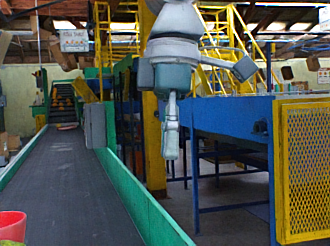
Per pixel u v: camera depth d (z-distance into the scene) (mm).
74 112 5120
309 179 1741
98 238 810
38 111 5087
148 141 3828
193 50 403
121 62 5702
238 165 5352
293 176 1717
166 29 399
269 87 4248
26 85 11515
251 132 1817
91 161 1833
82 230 865
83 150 2252
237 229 2918
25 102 11535
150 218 758
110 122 1642
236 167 5346
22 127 11552
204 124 2551
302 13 10858
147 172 3948
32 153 2226
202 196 3910
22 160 1995
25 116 11557
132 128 4988
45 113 4668
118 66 6050
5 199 1181
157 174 3868
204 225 3039
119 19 10020
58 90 6946
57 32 9775
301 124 1713
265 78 12289
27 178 1493
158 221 687
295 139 1709
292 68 14047
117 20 10058
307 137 1725
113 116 1645
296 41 12567
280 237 1667
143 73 409
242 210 3384
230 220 3132
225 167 5400
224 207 2919
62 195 1196
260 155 3860
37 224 923
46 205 1089
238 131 2045
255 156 3959
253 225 2991
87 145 1583
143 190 828
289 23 11500
